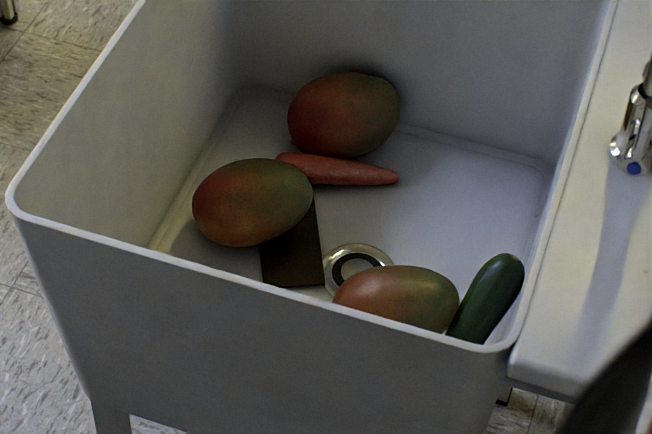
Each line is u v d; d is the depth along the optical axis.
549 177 1.590
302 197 1.443
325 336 1.100
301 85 1.653
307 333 1.106
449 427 1.154
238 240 1.450
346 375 1.141
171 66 1.437
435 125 1.624
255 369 1.191
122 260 1.116
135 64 1.340
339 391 1.169
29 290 2.135
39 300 2.121
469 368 1.062
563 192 1.160
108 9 2.631
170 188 1.522
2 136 2.376
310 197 1.454
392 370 1.107
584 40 1.450
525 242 1.520
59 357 2.045
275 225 1.440
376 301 1.324
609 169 1.179
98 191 1.323
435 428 1.164
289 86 1.661
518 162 1.608
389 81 1.598
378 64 1.584
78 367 1.327
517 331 1.052
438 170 1.595
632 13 1.334
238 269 1.481
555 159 1.580
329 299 1.455
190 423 1.338
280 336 1.126
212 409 1.292
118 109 1.325
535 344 1.044
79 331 1.256
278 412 1.246
